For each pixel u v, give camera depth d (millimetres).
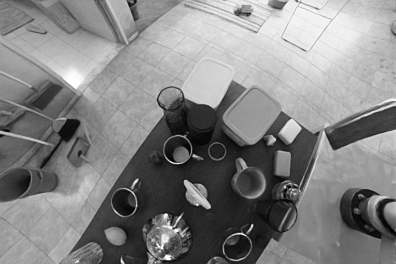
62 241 1084
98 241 445
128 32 1531
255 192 442
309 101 1494
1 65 873
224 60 1587
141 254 443
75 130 1335
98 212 473
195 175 518
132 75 1520
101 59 1579
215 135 555
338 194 507
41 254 1058
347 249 455
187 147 533
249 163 532
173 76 1519
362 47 1770
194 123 400
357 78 1623
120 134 1354
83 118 1389
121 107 1423
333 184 517
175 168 522
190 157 453
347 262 445
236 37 1693
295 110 1458
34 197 1170
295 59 1644
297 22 1853
